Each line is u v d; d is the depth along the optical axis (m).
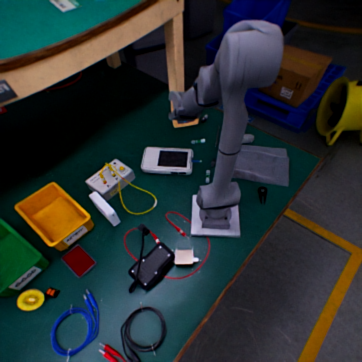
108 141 0.940
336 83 1.790
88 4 0.690
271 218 0.755
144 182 0.835
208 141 0.937
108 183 0.779
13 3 0.653
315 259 1.473
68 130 0.972
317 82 1.989
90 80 1.149
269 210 0.770
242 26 0.356
